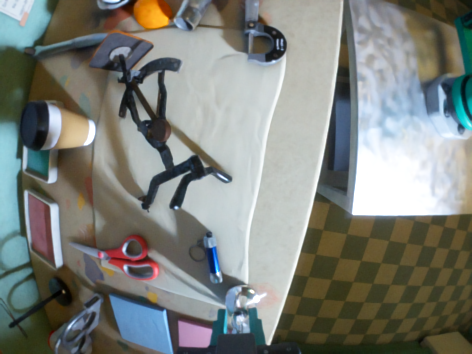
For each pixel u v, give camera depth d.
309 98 0.229
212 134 0.243
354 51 0.381
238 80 0.231
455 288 1.132
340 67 1.006
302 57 0.222
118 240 0.275
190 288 0.276
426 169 0.400
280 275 0.263
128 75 0.186
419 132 0.389
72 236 0.286
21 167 0.285
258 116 0.236
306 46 0.219
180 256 0.269
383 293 1.175
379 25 0.359
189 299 0.280
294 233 0.253
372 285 1.172
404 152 0.400
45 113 0.155
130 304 0.282
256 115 0.236
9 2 0.128
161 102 0.199
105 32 0.231
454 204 0.403
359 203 0.425
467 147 0.378
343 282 1.181
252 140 0.240
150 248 0.271
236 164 0.246
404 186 0.410
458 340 1.021
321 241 1.153
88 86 0.246
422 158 0.397
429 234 1.094
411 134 0.392
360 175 0.416
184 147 0.247
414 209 0.415
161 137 0.186
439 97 0.331
